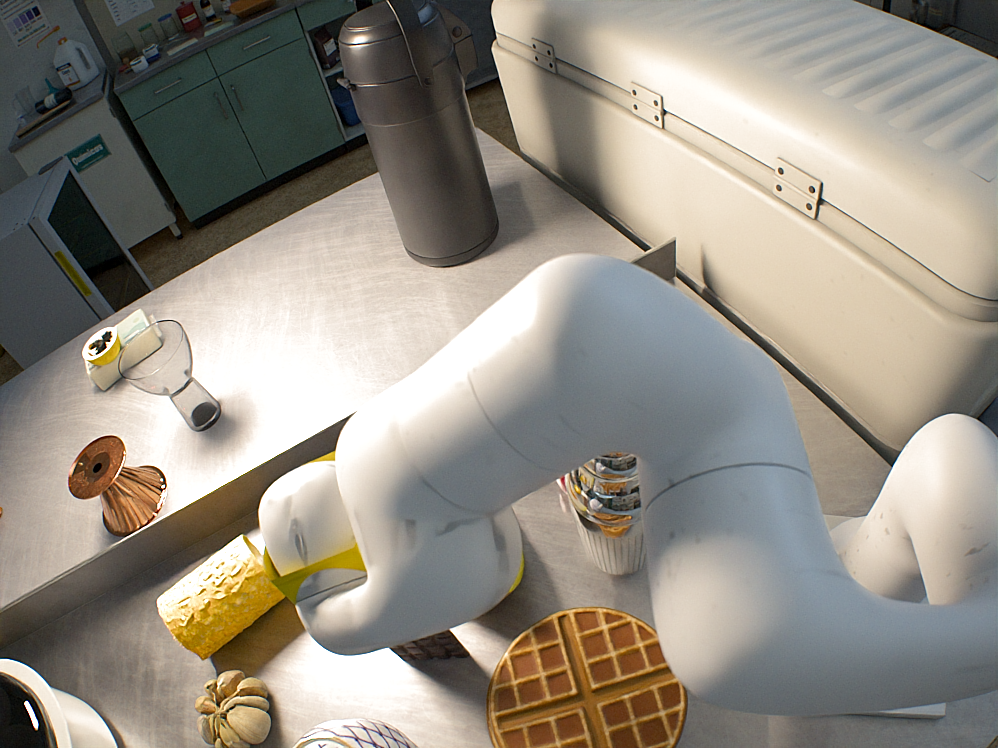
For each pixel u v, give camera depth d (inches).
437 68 29.45
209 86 101.24
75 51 94.90
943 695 8.67
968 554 10.95
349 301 38.17
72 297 75.00
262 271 42.45
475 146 34.34
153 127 100.53
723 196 28.22
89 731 21.00
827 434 25.72
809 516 8.84
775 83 23.87
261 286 41.31
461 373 10.00
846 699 8.04
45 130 90.46
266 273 42.18
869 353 24.13
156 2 102.52
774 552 8.33
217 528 28.87
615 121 33.22
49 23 93.73
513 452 9.74
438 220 35.47
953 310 19.24
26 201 71.16
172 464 32.54
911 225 19.28
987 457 11.77
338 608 12.82
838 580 8.23
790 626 7.75
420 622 11.53
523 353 9.05
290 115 112.46
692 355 9.13
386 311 36.84
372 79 29.10
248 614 23.97
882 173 19.78
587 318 8.67
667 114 29.58
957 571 11.05
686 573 8.85
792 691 7.82
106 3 97.48
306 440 28.22
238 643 24.99
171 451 33.19
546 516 26.32
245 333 38.42
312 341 36.53
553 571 24.64
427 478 10.79
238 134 109.70
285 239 44.46
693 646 8.35
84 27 98.05
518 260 37.38
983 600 9.62
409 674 22.95
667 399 9.05
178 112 101.27
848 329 24.72
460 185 34.39
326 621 13.14
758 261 28.45
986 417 31.67
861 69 23.62
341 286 39.32
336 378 34.14
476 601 11.32
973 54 23.51
